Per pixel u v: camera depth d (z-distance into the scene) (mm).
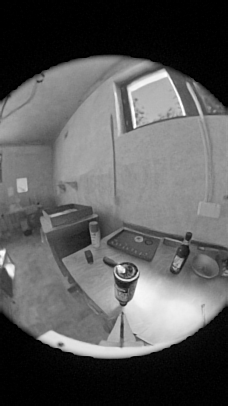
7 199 1888
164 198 656
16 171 1982
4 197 1800
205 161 364
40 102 789
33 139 1976
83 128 1188
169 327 111
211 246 393
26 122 1140
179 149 482
